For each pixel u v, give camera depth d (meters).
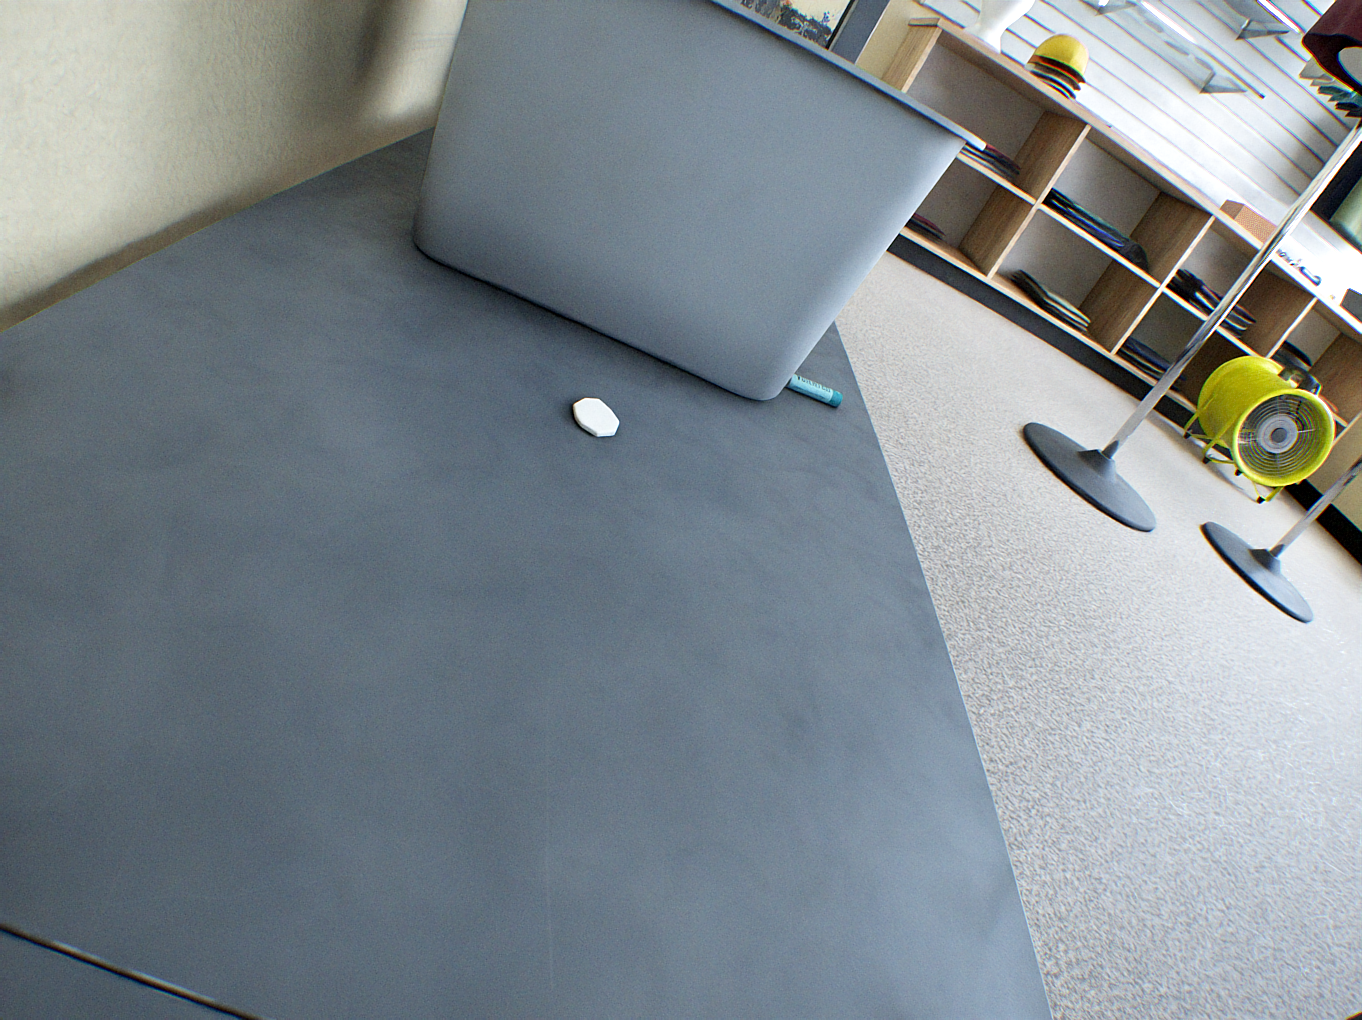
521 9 0.359
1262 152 2.597
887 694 0.320
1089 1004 0.483
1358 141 1.121
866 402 1.241
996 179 2.428
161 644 0.192
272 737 0.189
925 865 0.253
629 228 0.427
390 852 0.180
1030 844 0.592
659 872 0.210
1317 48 1.152
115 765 0.163
